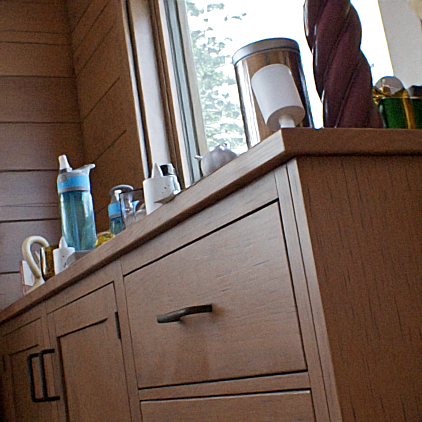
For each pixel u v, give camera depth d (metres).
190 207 0.943
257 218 0.835
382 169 0.811
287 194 0.780
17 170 2.743
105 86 2.639
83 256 1.469
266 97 0.813
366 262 0.771
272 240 0.809
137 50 2.381
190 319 0.997
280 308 0.801
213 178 0.884
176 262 1.028
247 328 0.865
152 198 1.101
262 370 0.839
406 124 0.896
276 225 0.801
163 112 2.369
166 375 1.076
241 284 0.873
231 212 0.887
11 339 1.966
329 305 0.738
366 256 0.773
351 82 0.856
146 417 1.151
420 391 0.763
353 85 0.854
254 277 0.846
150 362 1.126
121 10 2.422
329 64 0.866
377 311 0.763
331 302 0.740
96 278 1.330
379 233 0.788
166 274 1.059
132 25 2.400
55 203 2.776
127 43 2.399
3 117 2.765
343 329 0.739
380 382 0.743
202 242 0.956
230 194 0.887
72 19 2.944
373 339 0.752
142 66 2.375
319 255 0.747
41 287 1.596
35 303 1.695
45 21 2.935
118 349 1.246
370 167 0.804
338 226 0.766
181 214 0.970
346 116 0.842
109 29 2.583
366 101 0.846
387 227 0.795
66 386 1.558
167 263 1.055
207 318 0.953
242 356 0.878
